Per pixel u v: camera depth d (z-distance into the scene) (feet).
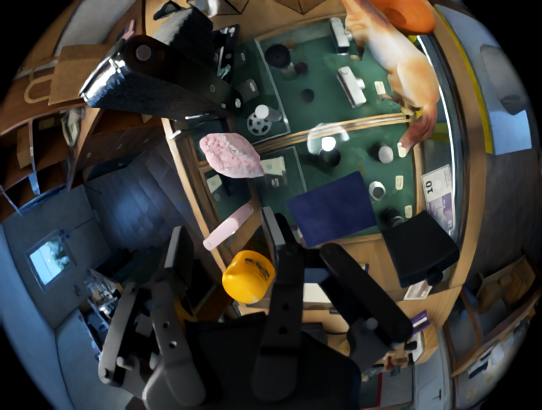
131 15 0.674
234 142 0.858
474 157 0.503
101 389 1.819
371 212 0.886
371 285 0.208
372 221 0.903
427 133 0.416
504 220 1.913
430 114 0.348
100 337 4.144
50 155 1.624
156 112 0.653
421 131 0.438
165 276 0.257
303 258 0.264
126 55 0.225
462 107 0.434
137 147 3.947
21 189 1.338
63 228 6.854
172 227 6.135
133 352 0.183
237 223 0.947
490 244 2.416
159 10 0.291
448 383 1.452
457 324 3.072
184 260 0.329
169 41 0.361
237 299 1.124
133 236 7.723
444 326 3.374
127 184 6.238
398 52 0.276
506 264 2.018
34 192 1.760
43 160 1.455
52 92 0.535
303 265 0.254
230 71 0.723
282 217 0.373
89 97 0.320
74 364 2.233
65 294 5.875
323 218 0.995
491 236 2.347
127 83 0.319
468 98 0.378
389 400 3.737
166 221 6.129
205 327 0.195
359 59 0.542
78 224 8.130
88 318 5.353
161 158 5.028
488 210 2.252
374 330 0.174
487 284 2.330
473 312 1.990
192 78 0.480
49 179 2.420
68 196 7.415
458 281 0.790
